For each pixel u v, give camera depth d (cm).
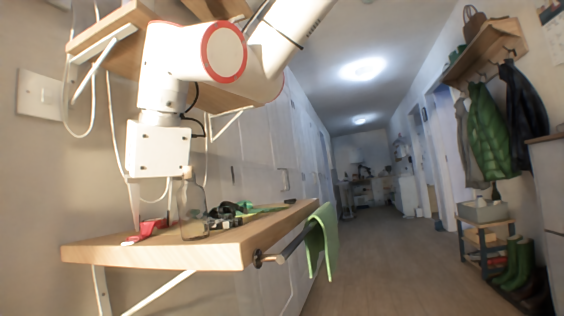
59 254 34.9
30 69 34.0
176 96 35.5
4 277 27.7
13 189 30.1
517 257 132.5
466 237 190.8
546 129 109.8
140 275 50.9
